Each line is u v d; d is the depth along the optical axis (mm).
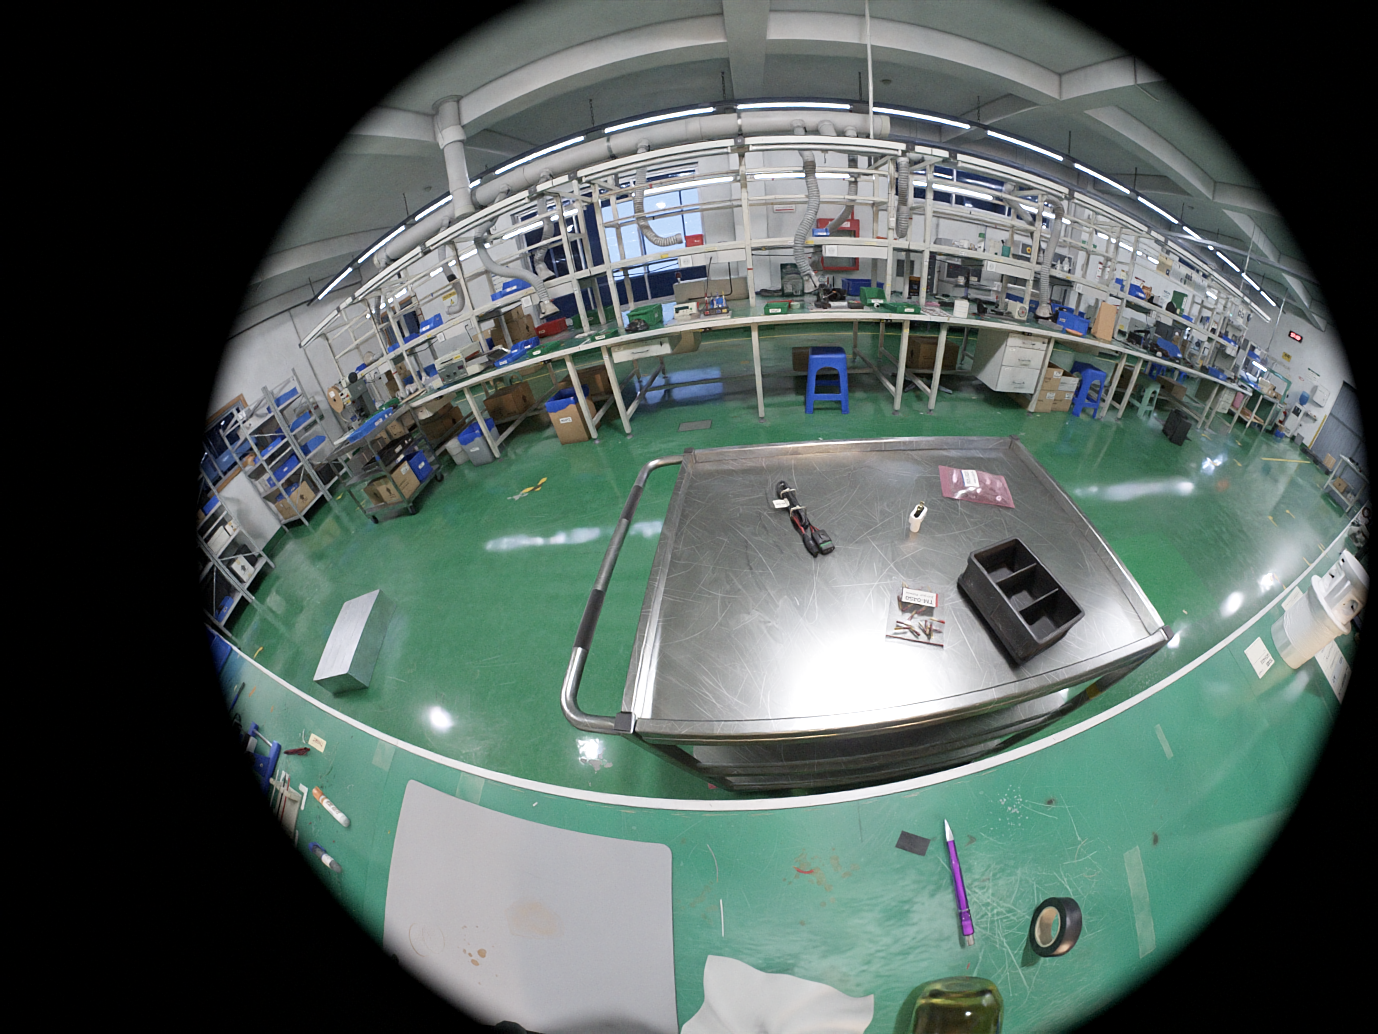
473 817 239
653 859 244
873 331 4785
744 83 1799
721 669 413
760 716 368
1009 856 220
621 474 2197
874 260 2439
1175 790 201
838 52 1288
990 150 3092
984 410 2708
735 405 2864
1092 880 169
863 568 521
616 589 1502
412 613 1355
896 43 1102
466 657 1198
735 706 377
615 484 2116
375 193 1291
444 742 892
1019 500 618
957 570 505
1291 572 1037
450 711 996
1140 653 341
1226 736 212
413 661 1140
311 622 1189
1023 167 2935
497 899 174
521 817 256
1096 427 2558
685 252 2038
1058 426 2530
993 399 2896
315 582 1485
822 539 548
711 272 4534
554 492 2107
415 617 1337
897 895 213
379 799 209
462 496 2195
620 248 2190
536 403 3069
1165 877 130
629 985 137
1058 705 573
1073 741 294
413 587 1498
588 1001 112
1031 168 2918
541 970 126
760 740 349
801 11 918
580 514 1915
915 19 869
